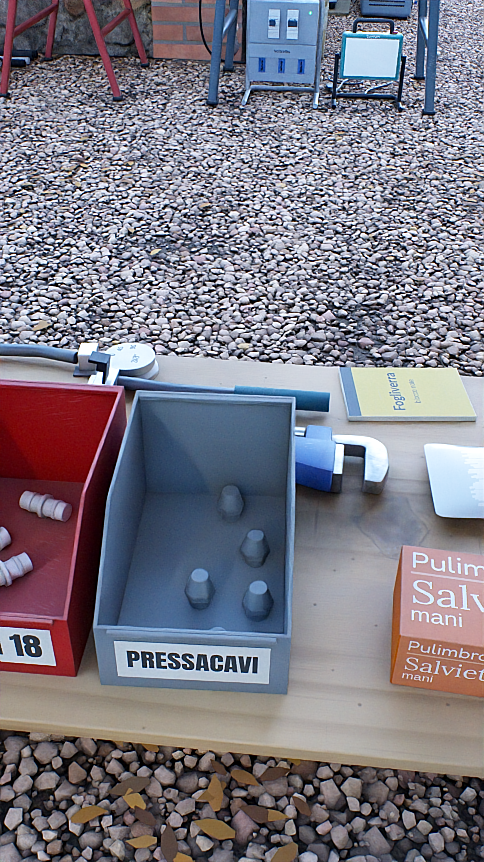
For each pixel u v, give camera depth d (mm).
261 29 2690
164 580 746
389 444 920
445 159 2395
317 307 1669
